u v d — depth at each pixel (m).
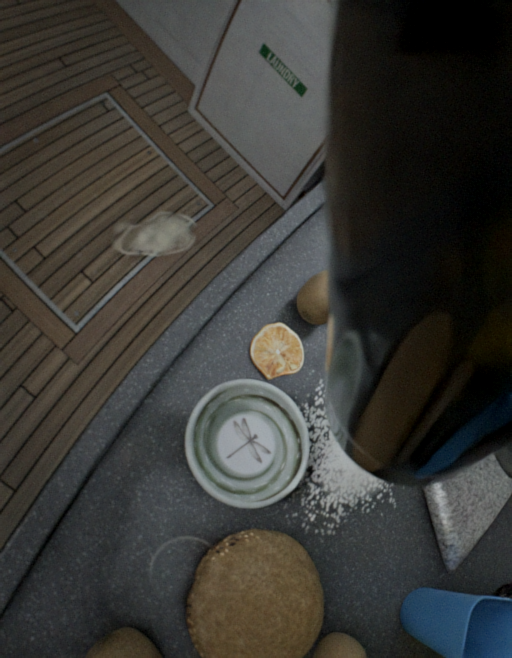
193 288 0.987
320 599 0.227
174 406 0.231
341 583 0.280
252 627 0.181
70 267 0.710
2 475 0.478
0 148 0.568
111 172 0.832
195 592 0.173
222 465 0.239
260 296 0.309
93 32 0.786
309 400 0.318
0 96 0.561
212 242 1.064
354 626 0.272
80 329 0.709
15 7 0.571
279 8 0.767
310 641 0.208
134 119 0.902
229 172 1.155
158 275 0.909
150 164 0.935
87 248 0.755
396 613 0.304
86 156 0.772
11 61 0.579
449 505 0.360
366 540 0.312
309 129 1.031
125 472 0.191
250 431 0.264
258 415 0.272
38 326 0.621
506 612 0.294
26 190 0.626
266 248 0.310
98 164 0.801
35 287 0.628
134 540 0.180
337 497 0.308
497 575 0.406
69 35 0.720
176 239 0.972
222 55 0.887
